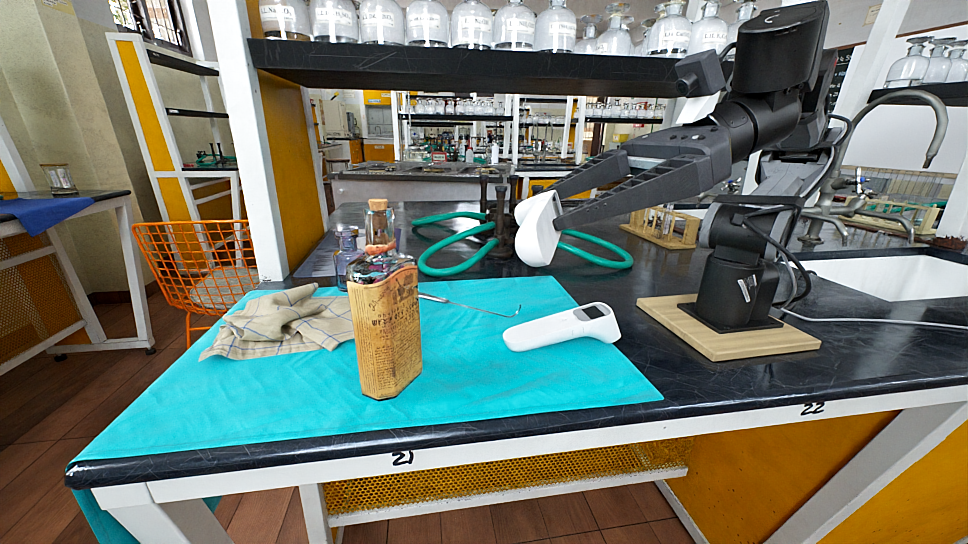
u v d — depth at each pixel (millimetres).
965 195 847
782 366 420
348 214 1157
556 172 2774
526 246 264
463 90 849
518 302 569
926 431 509
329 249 810
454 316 524
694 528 972
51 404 1492
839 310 557
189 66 2698
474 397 364
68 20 1967
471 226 1028
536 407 352
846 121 521
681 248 845
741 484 827
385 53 580
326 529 834
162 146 2415
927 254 893
